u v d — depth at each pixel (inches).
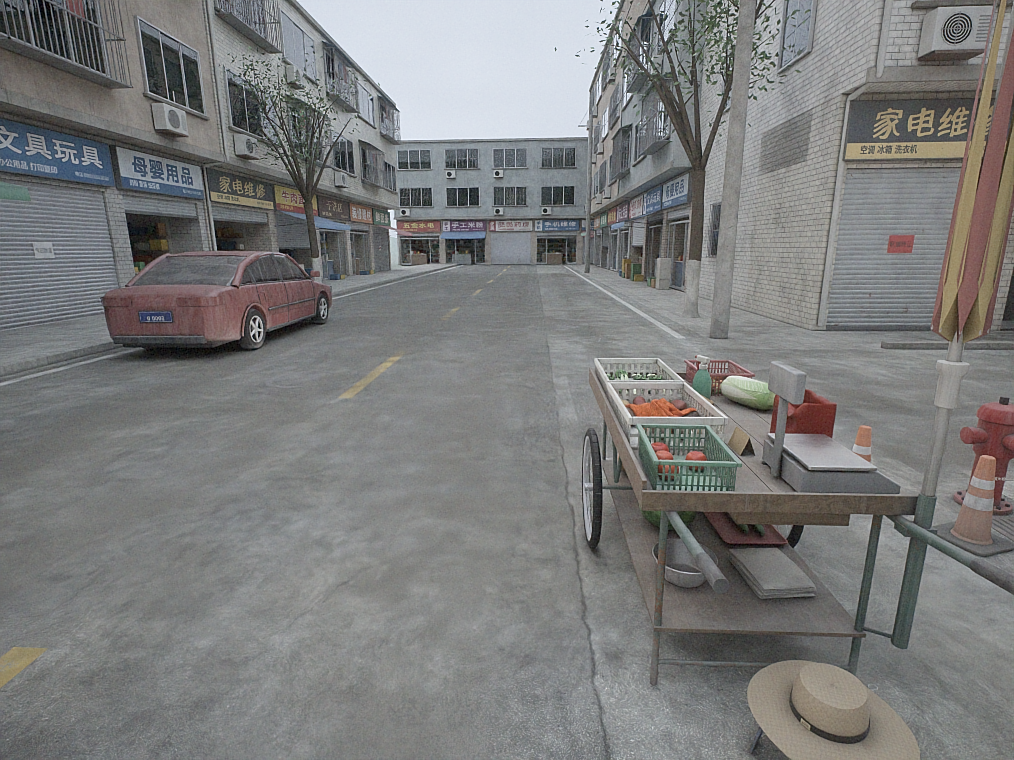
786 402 66.98
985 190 50.76
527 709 69.62
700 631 69.97
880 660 77.41
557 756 63.17
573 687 73.05
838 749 52.79
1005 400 116.94
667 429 79.15
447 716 68.67
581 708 69.71
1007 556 102.92
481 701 70.90
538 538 110.45
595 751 63.76
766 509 62.36
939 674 74.81
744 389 99.02
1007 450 116.46
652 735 65.80
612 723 67.49
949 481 135.62
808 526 114.41
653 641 71.34
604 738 65.44
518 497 128.61
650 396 99.40
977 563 50.42
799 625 70.45
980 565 50.05
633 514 100.01
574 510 122.07
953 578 96.27
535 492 131.16
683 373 121.88
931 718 67.88
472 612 88.20
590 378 120.10
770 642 81.07
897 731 54.89
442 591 93.64
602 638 82.14
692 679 74.25
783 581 76.60
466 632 83.63
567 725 67.25
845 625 70.39
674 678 74.45
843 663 76.90
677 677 74.61
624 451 75.17
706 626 70.38
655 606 70.17
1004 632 82.81
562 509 122.58
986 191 50.69
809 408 75.52
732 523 96.40
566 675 75.10
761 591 75.74
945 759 62.47
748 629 69.78
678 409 92.83
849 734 53.16
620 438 78.65
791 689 59.77
